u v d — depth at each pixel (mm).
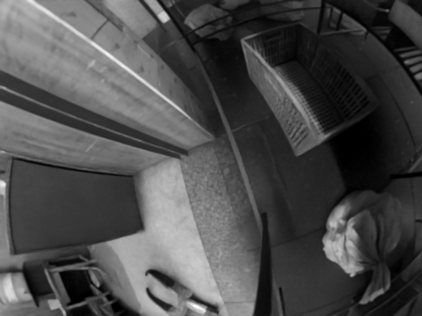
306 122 331
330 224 383
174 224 726
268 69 424
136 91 297
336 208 392
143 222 816
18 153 200
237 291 491
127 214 745
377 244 157
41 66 99
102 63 187
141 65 286
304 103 582
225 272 551
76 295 525
